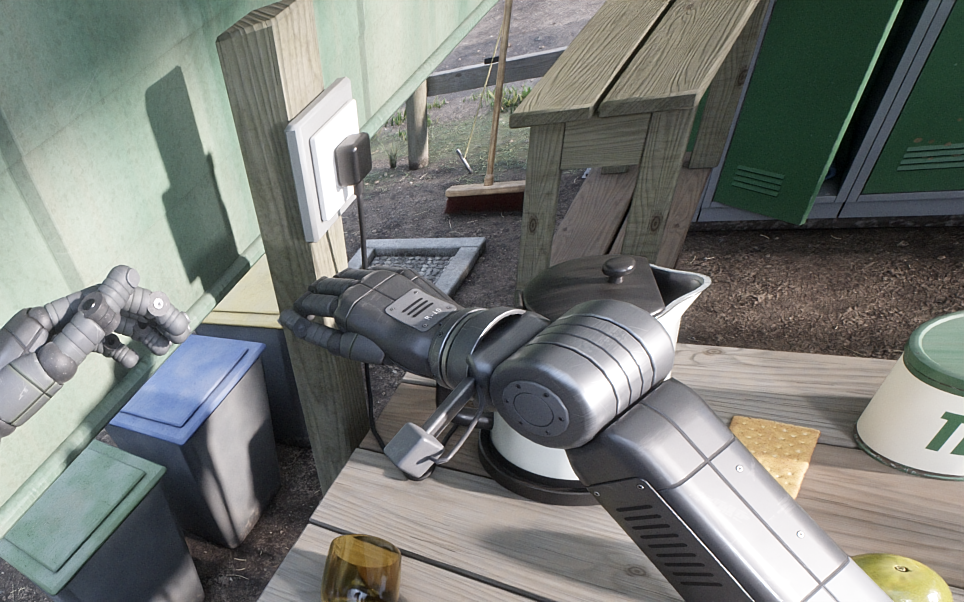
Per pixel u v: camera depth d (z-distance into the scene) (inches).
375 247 94.31
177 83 25.10
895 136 56.57
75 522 48.05
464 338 14.94
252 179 24.30
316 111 21.22
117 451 53.02
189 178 27.20
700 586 13.02
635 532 13.65
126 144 24.02
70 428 26.11
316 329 18.97
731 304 63.16
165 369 58.49
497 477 26.27
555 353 12.69
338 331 18.50
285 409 68.18
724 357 26.50
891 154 57.55
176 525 53.69
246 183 30.45
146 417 54.44
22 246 21.79
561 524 24.14
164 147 25.57
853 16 50.39
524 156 99.51
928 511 19.69
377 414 71.96
